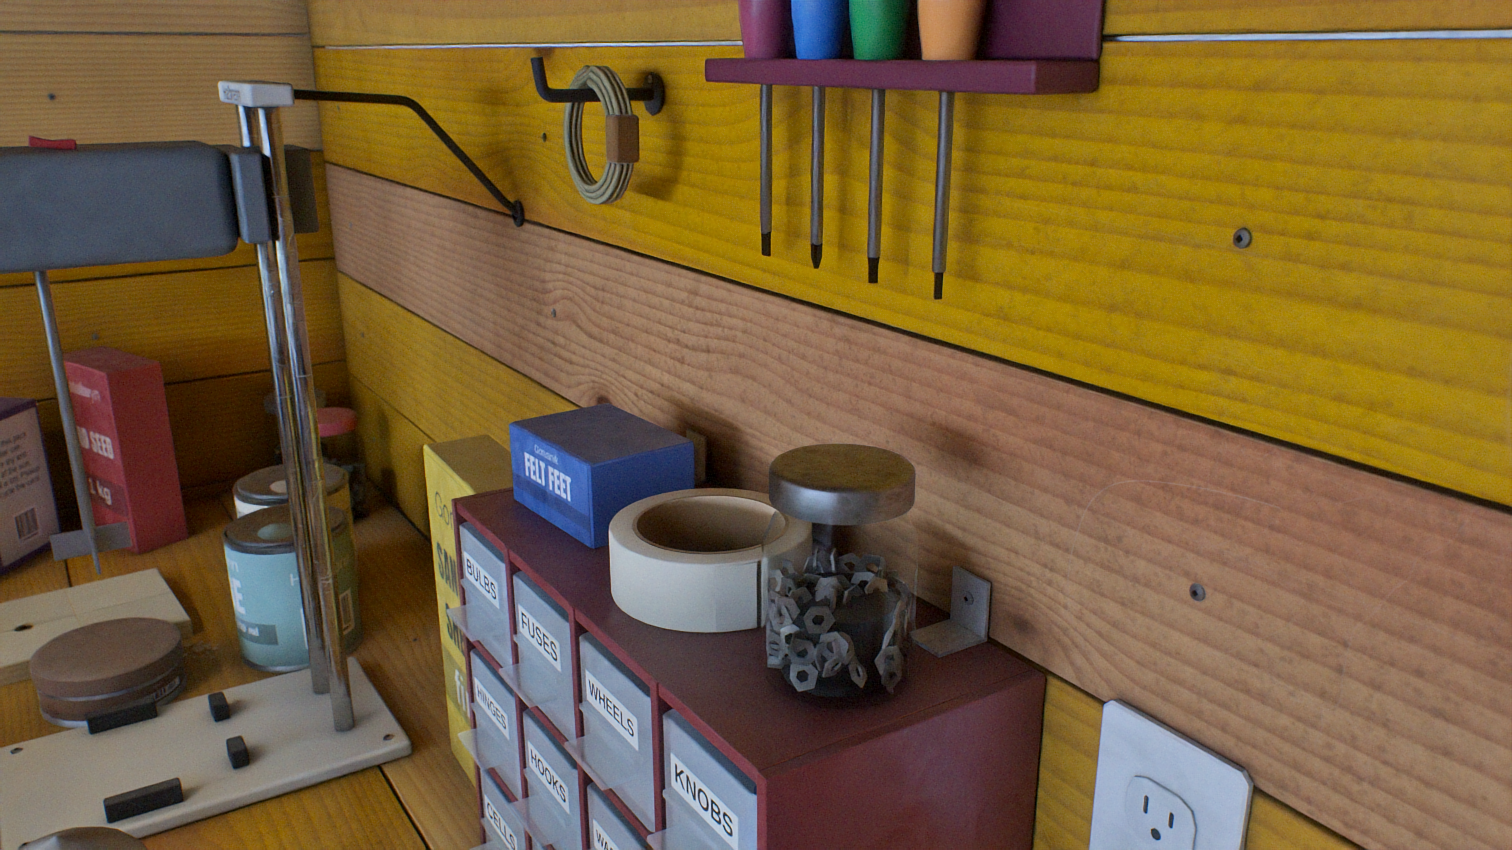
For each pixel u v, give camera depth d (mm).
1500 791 370
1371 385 384
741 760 471
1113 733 498
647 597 573
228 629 1161
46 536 1342
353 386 1553
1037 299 501
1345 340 388
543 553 661
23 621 1136
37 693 1008
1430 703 385
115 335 1408
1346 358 389
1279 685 432
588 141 839
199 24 1370
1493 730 369
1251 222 410
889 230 575
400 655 1109
